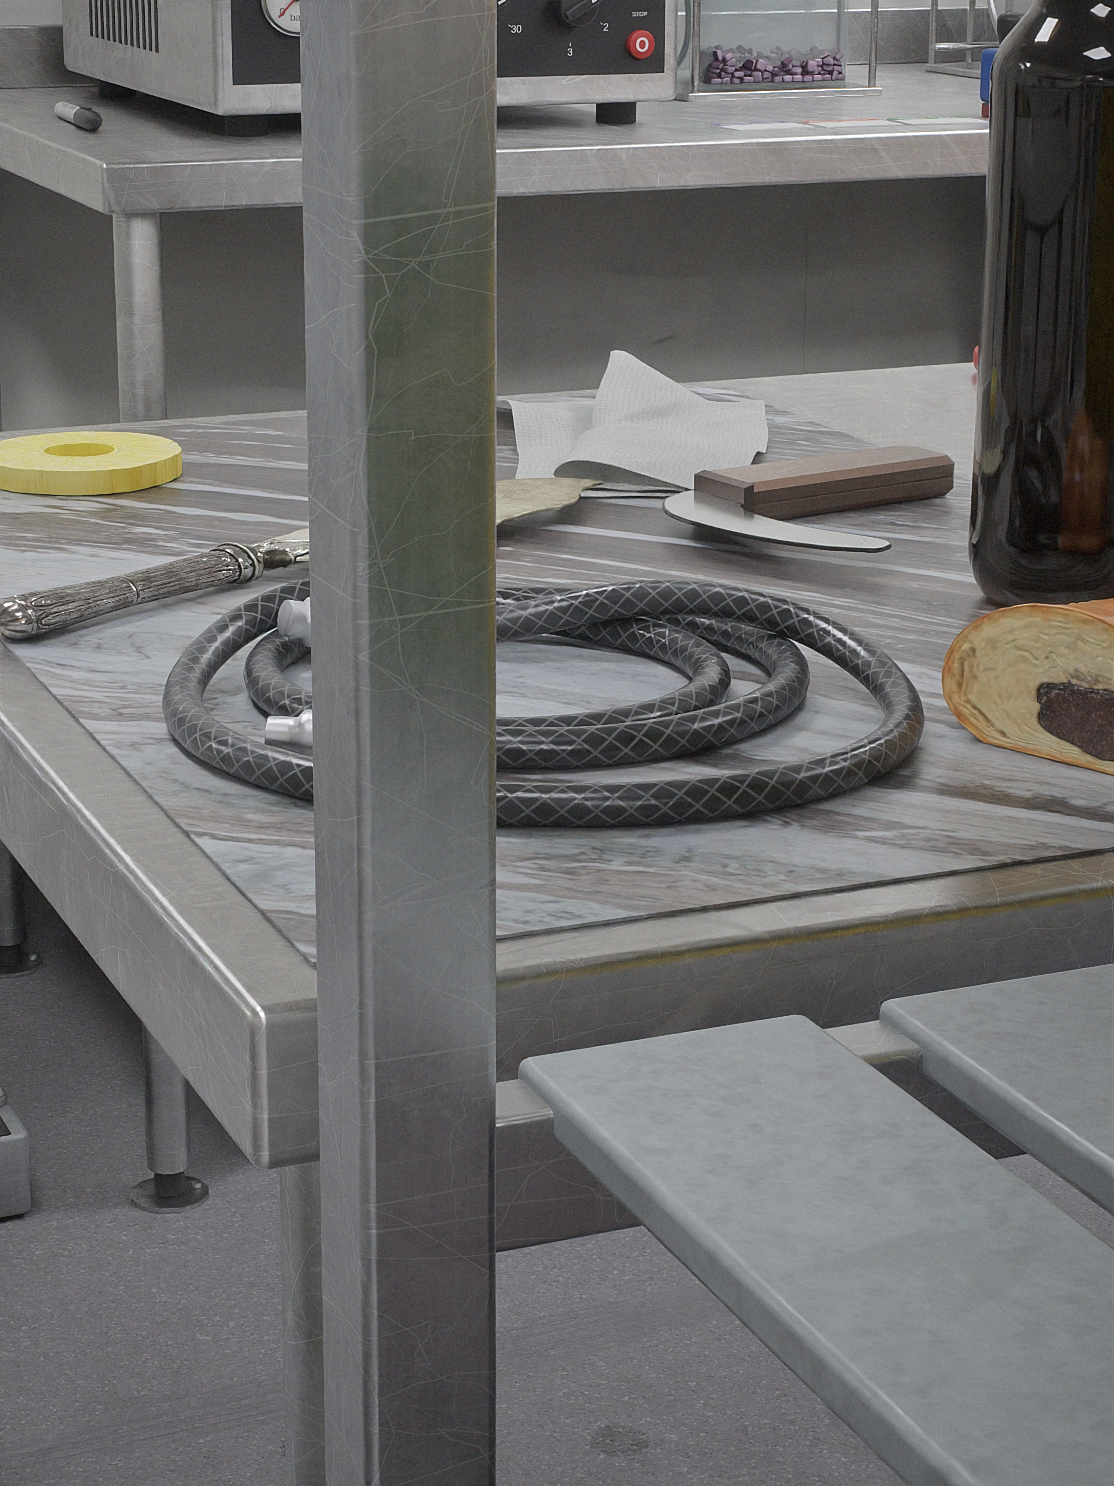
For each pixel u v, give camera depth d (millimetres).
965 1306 539
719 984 716
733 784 793
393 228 558
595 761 835
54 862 834
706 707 876
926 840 782
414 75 552
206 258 3100
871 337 3430
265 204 2384
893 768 842
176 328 3108
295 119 2670
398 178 556
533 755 831
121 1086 2873
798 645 967
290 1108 680
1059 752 847
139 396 2420
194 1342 2391
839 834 787
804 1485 2190
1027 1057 648
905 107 2816
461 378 571
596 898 739
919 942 735
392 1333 623
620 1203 642
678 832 788
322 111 562
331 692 595
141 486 1184
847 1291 544
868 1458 2227
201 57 2496
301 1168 728
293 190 2389
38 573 1054
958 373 1454
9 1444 2239
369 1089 606
